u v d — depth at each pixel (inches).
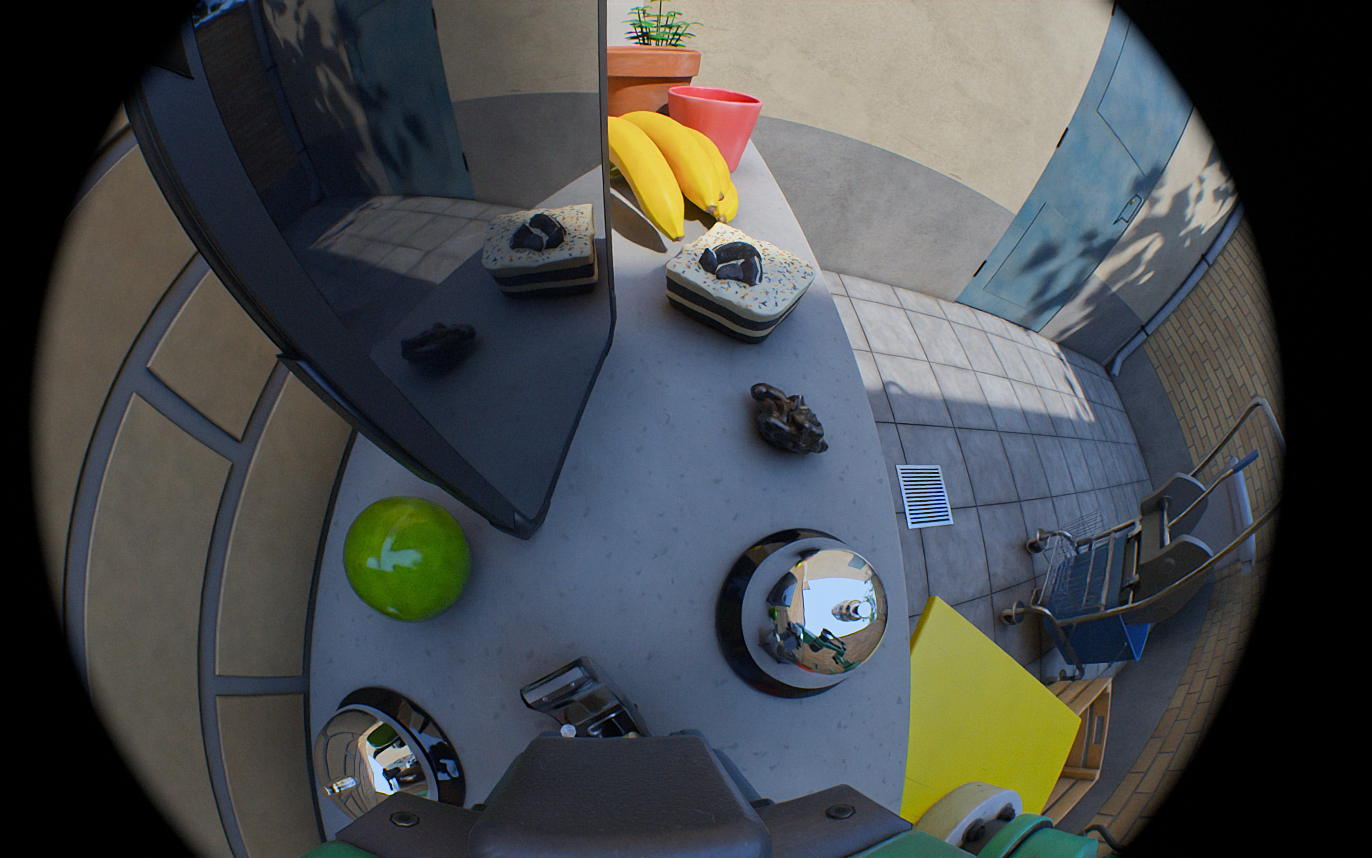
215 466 3.10
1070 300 43.57
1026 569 30.42
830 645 4.27
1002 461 38.16
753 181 13.98
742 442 7.57
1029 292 46.50
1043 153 22.18
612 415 7.73
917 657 8.43
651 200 8.81
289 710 3.43
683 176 8.93
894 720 4.76
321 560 5.85
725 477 7.18
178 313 1.99
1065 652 19.47
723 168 9.74
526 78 2.24
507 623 5.63
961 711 7.23
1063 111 14.23
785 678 4.60
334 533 5.98
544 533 6.48
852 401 8.25
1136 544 13.66
